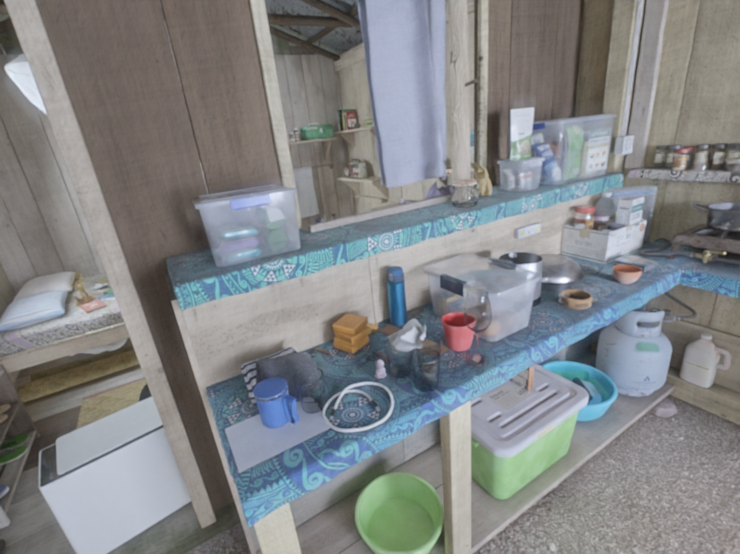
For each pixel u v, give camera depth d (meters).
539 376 1.737
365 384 1.099
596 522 1.486
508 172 1.832
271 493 0.809
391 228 1.366
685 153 1.821
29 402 2.663
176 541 1.591
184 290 1.024
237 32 1.243
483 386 1.103
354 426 0.949
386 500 1.571
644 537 1.417
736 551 1.342
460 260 1.606
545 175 1.908
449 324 1.265
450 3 1.440
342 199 4.813
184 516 1.697
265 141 1.377
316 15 3.566
